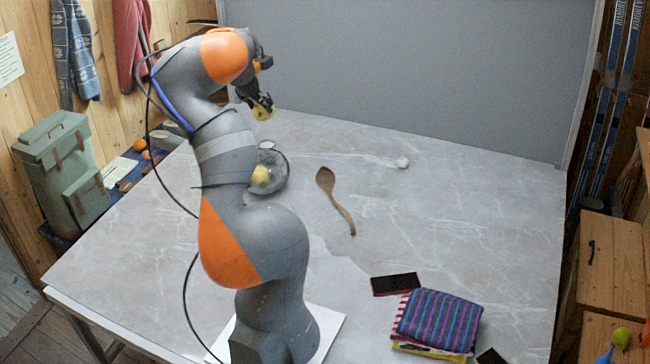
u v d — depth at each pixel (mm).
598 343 1461
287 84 2225
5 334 2110
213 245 992
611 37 2079
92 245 1611
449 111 1979
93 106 2302
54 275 1493
